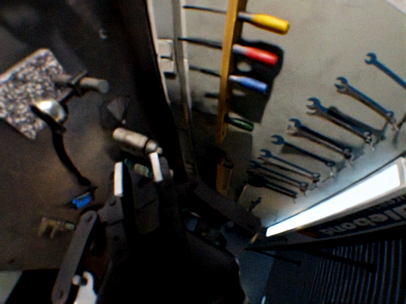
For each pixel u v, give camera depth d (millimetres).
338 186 709
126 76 378
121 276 56
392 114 320
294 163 676
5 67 95
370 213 854
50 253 283
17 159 165
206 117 585
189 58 370
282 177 807
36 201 228
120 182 97
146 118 584
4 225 155
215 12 221
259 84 358
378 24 171
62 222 318
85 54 219
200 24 275
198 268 74
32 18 93
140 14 238
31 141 186
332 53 264
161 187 100
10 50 90
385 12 148
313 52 278
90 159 381
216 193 105
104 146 422
